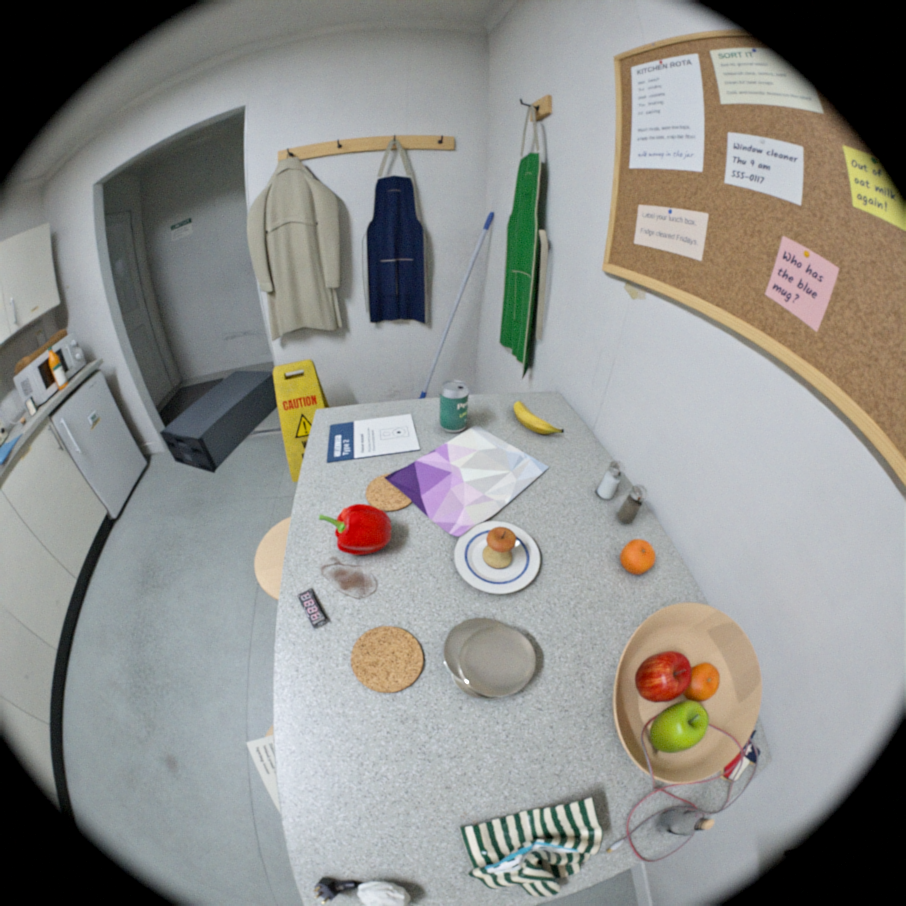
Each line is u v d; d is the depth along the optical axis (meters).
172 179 1.394
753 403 0.336
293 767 0.246
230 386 2.001
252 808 0.467
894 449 0.093
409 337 1.756
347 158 1.033
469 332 1.795
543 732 0.301
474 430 0.784
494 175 1.106
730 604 0.377
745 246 0.258
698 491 0.472
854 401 0.153
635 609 0.430
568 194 0.667
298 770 0.244
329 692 0.338
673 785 0.186
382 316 1.633
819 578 0.208
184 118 0.537
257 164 0.924
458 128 1.000
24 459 0.561
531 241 0.894
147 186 1.302
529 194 0.795
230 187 1.710
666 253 0.424
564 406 0.887
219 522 1.414
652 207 0.408
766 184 0.162
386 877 0.132
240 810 0.443
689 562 0.492
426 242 1.412
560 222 0.753
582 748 0.276
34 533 0.584
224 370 2.877
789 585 0.261
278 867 0.284
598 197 0.558
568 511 0.593
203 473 1.685
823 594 0.194
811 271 0.165
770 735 0.187
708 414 0.434
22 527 0.503
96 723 0.421
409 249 1.392
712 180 0.251
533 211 0.808
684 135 0.241
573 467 0.689
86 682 0.546
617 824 0.173
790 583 0.260
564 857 0.137
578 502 0.610
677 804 0.167
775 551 0.298
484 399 0.900
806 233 0.144
